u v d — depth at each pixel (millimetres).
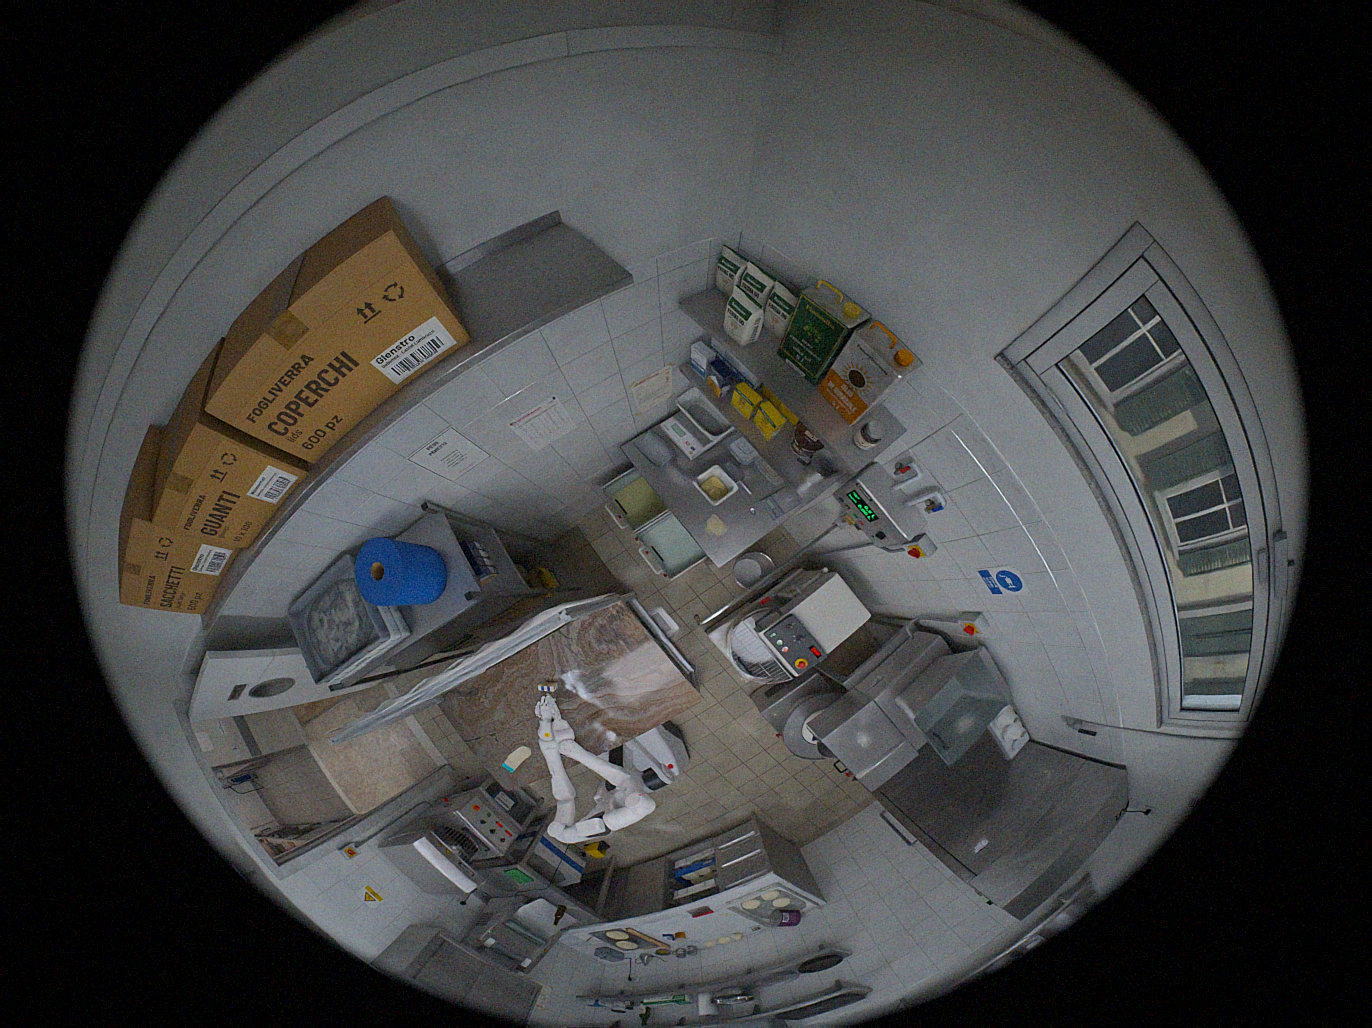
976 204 371
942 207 435
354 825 678
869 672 1485
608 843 1740
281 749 1228
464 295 543
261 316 226
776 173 674
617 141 487
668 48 280
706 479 1810
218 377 196
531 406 1169
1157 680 274
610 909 1003
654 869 1448
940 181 390
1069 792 442
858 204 586
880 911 614
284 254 255
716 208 819
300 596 951
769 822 1841
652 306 1089
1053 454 557
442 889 582
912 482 1095
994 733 1009
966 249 466
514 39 157
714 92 429
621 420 1681
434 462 1048
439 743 1976
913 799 1156
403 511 1130
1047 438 555
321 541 877
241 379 217
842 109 386
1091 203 173
